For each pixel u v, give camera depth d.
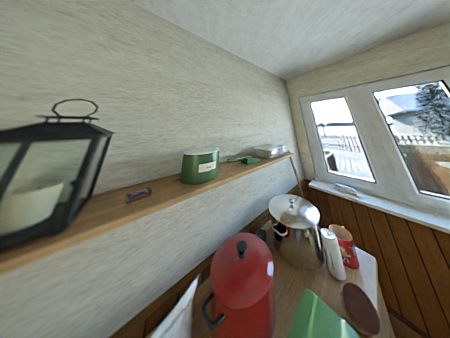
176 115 0.578
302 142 1.302
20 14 0.363
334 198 1.014
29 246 0.199
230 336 0.311
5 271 0.173
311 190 1.153
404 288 0.702
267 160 0.663
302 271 0.491
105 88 0.441
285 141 1.179
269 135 1.032
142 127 0.480
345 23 0.748
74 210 0.238
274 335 0.342
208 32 0.782
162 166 0.488
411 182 0.764
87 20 0.461
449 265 0.620
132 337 0.337
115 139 0.422
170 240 0.442
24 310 0.260
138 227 0.400
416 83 0.822
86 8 0.469
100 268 0.334
